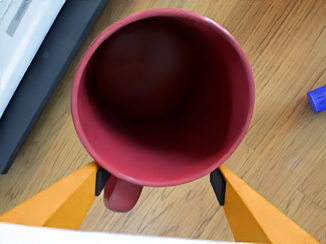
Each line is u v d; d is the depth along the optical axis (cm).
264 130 25.2
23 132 30.5
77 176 11.7
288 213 24.3
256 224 8.7
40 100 29.8
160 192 28.4
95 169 13.0
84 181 11.3
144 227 28.9
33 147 34.2
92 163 13.9
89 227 31.1
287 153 24.5
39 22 27.0
